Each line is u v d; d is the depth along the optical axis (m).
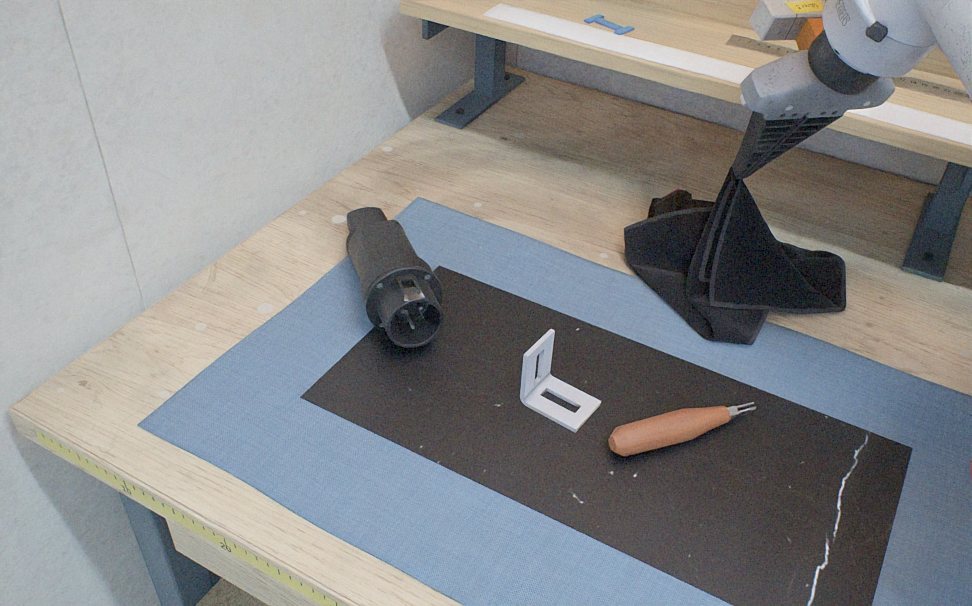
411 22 1.062
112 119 0.723
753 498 0.667
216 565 0.790
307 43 0.906
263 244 0.890
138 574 0.971
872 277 0.893
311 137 0.968
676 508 0.657
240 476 0.662
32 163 0.671
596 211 0.963
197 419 0.703
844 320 0.838
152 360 0.755
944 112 0.786
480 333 0.798
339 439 0.695
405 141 1.063
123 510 0.910
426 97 1.155
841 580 0.615
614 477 0.677
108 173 0.739
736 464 0.692
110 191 0.751
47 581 0.848
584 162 1.043
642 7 0.948
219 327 0.791
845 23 0.599
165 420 0.701
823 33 0.643
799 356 0.793
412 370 0.757
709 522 0.648
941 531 0.652
